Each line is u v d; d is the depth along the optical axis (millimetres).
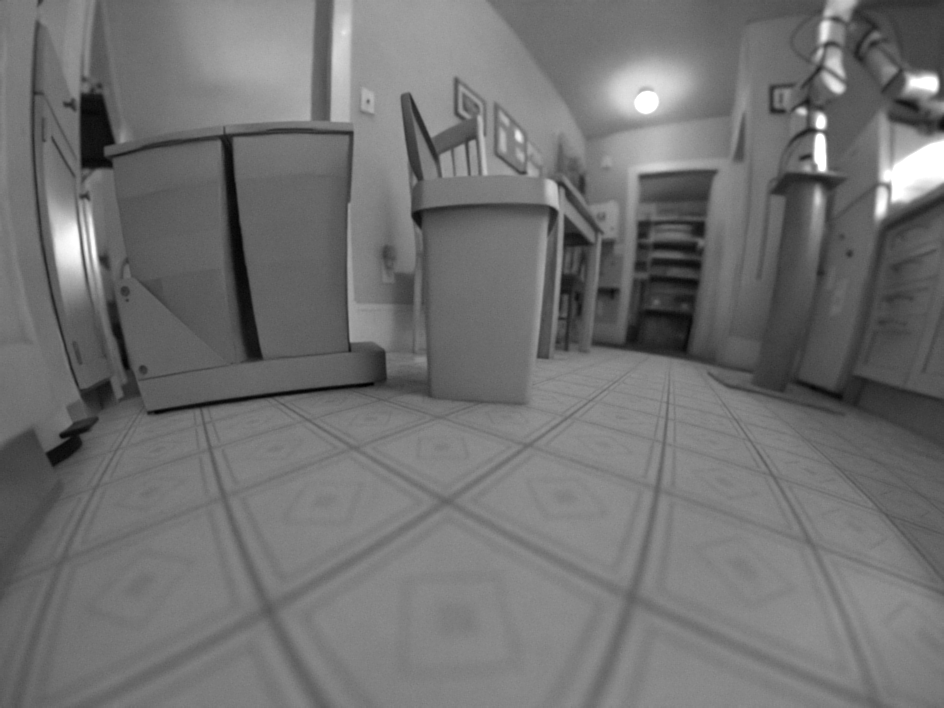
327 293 515
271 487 242
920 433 356
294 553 170
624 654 104
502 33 1051
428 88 945
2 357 94
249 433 368
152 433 375
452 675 104
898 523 124
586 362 1095
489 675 104
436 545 182
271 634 116
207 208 367
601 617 125
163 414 478
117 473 250
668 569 147
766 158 876
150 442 339
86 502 193
